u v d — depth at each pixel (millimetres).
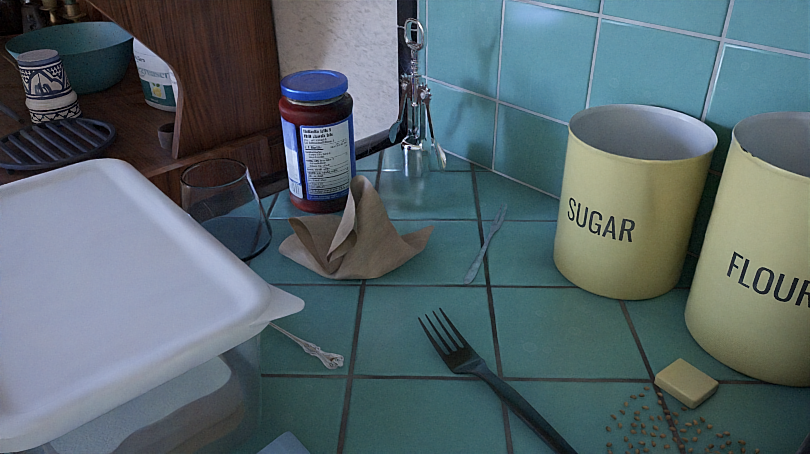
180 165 927
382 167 762
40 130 1018
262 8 963
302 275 579
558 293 551
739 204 426
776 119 469
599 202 504
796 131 474
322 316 529
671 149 563
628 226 501
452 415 438
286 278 575
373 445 418
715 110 529
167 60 892
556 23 610
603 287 537
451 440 420
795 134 475
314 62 949
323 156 630
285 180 729
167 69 1078
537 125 672
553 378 468
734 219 433
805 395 449
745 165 416
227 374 415
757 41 486
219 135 994
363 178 568
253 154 999
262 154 1010
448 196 699
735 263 439
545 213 666
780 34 473
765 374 453
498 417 436
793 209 394
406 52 775
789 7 462
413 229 642
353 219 537
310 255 581
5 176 920
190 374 415
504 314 528
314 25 914
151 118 1100
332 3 865
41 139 1031
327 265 576
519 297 547
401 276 575
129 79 1277
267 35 986
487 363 480
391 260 565
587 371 472
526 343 498
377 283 568
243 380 469
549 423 431
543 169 688
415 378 470
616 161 480
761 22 479
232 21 938
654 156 577
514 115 690
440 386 461
